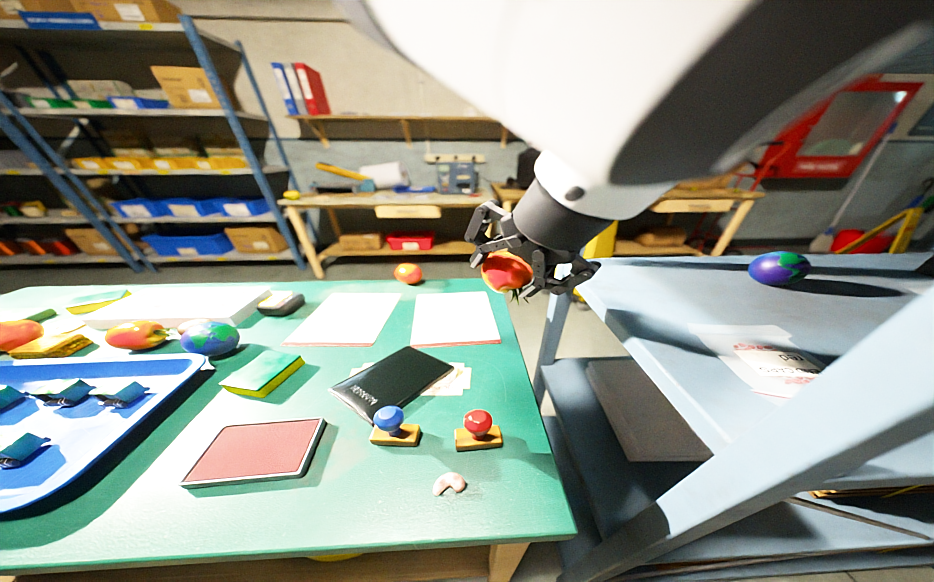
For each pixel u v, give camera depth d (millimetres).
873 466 204
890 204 2851
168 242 2317
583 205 188
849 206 2843
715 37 54
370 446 326
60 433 338
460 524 259
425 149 2320
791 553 420
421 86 2039
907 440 148
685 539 296
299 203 1893
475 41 82
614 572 443
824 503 474
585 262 275
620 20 59
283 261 2669
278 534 252
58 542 246
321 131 2183
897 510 465
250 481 286
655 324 368
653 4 56
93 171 1917
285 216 2250
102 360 418
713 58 57
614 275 509
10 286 2179
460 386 407
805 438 169
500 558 417
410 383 398
